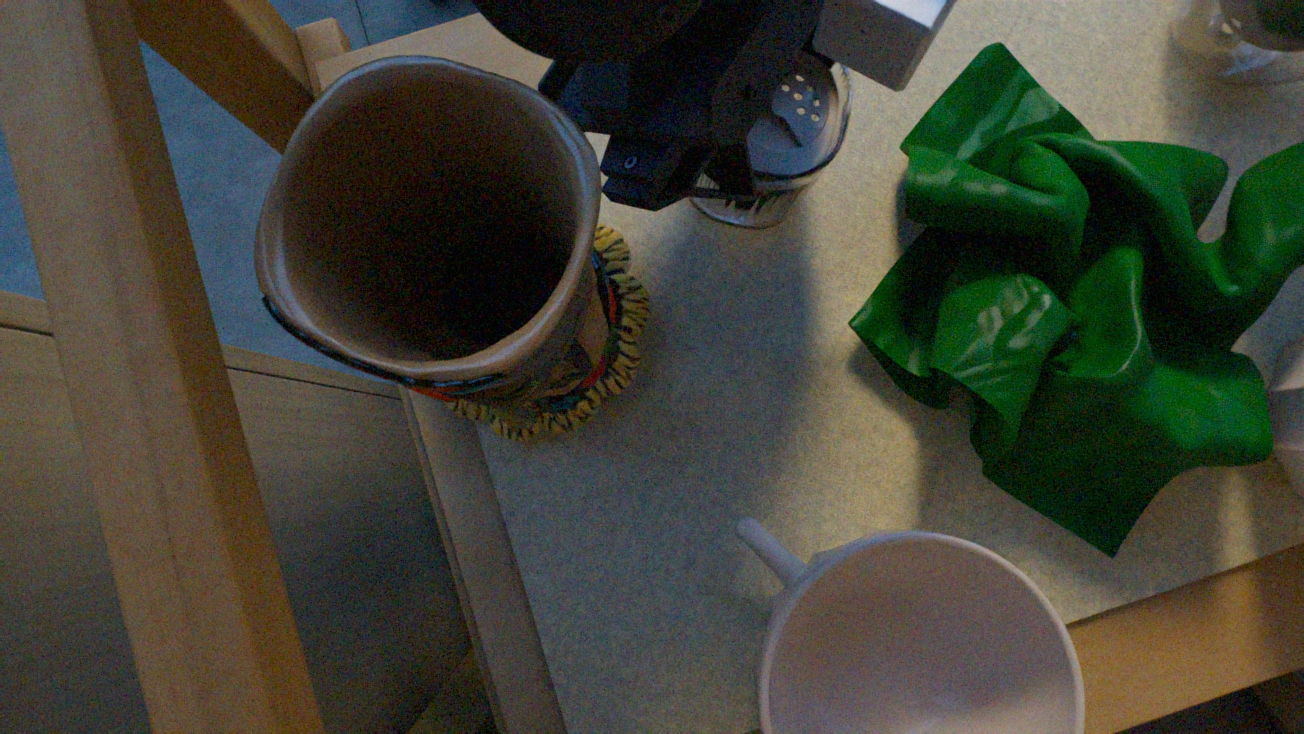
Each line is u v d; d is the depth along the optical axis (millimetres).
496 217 278
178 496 152
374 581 712
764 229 387
